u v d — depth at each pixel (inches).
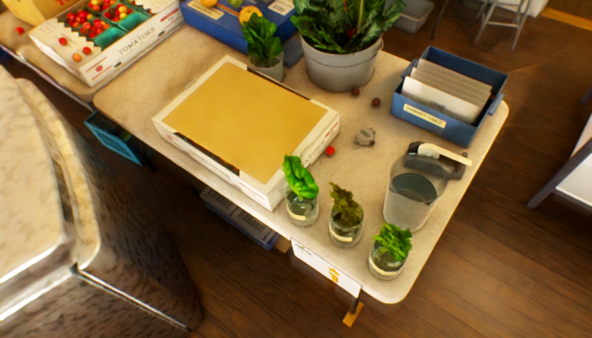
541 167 74.46
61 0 57.09
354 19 47.67
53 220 31.70
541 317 60.02
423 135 45.00
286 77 51.70
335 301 63.41
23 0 55.44
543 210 69.63
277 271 66.79
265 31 46.97
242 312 63.44
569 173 58.77
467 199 71.82
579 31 94.32
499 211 70.09
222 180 43.48
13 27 62.03
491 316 60.58
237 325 62.39
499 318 60.34
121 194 50.17
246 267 67.55
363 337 60.16
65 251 31.66
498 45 93.56
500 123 45.28
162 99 51.02
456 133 42.58
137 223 49.52
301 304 63.51
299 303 63.62
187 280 62.36
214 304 64.45
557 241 66.37
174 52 56.02
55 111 44.49
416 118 44.75
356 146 44.16
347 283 39.14
